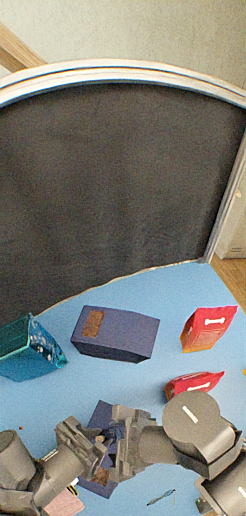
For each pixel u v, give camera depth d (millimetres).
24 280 478
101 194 280
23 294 534
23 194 168
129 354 597
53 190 202
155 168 209
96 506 620
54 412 651
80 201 281
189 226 490
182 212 415
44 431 645
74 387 659
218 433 146
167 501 623
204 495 186
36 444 640
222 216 414
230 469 187
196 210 406
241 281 1656
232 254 1576
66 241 411
